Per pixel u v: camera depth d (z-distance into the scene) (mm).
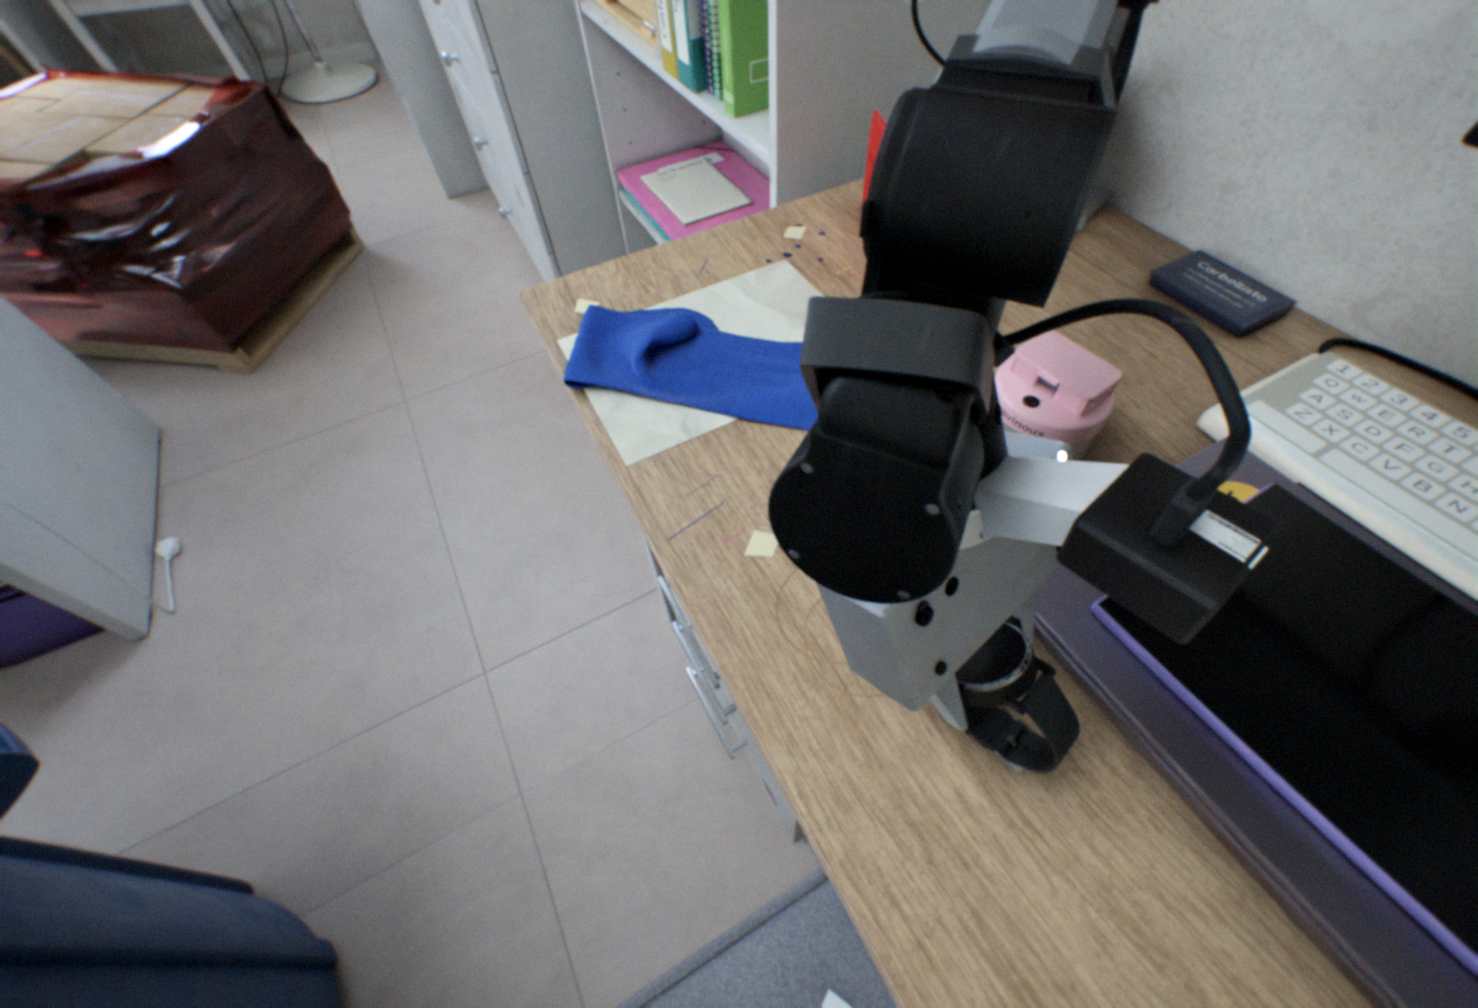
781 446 489
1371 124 490
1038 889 310
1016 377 453
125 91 1660
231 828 1011
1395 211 497
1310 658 345
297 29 2853
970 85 190
